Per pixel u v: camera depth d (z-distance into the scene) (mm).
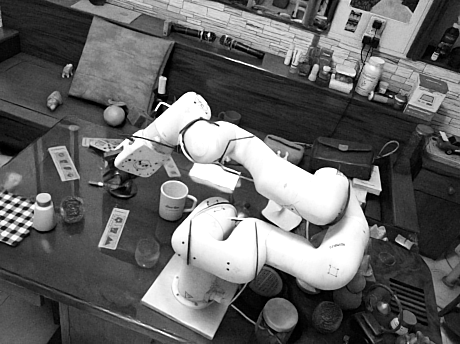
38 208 1153
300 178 804
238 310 1109
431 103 1873
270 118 2134
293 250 867
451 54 2024
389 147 2047
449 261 2298
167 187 1332
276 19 2066
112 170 968
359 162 1842
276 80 2010
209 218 910
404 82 2073
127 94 1958
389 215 1749
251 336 1091
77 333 1358
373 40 1891
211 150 831
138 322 1056
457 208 2041
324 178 830
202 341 1052
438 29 2146
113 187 997
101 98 1991
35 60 2285
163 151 912
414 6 1875
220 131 864
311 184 798
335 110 2015
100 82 1964
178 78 2148
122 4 2243
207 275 1029
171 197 1267
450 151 1980
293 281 1173
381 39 1992
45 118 1900
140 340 1276
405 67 2032
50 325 1566
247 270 836
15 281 1096
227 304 1119
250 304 1118
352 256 795
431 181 1998
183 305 1086
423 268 1301
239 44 2062
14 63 2215
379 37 1962
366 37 1938
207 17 2157
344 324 1080
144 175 987
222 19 2142
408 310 1162
